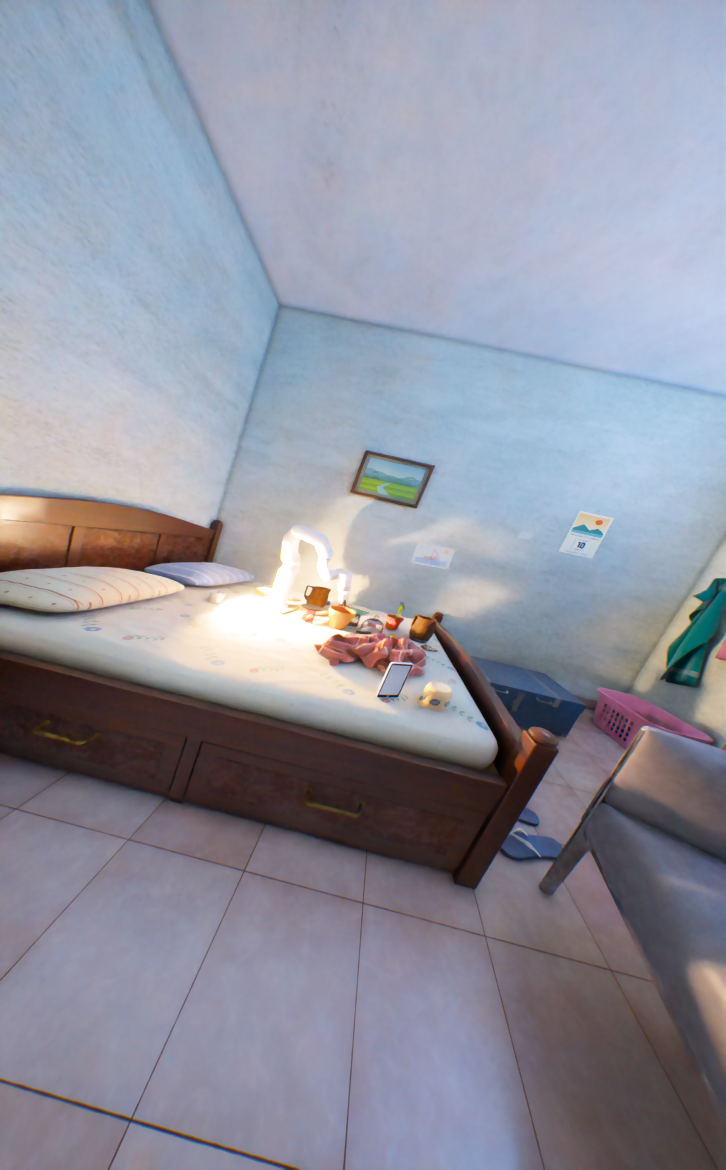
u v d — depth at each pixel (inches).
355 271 61.97
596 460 76.72
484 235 50.02
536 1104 18.31
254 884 26.17
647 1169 17.01
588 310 58.83
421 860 30.79
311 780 29.69
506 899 29.71
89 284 39.22
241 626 47.02
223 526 86.72
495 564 82.92
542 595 83.40
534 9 29.47
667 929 19.32
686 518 77.46
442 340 74.72
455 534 82.35
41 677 29.79
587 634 84.31
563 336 66.07
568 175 40.57
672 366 67.34
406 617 87.29
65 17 29.52
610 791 28.51
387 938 24.58
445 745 29.61
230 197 52.67
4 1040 16.44
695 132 34.61
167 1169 14.19
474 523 81.50
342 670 38.78
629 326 60.19
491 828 28.58
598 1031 22.04
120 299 43.13
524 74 33.35
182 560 76.45
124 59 34.34
